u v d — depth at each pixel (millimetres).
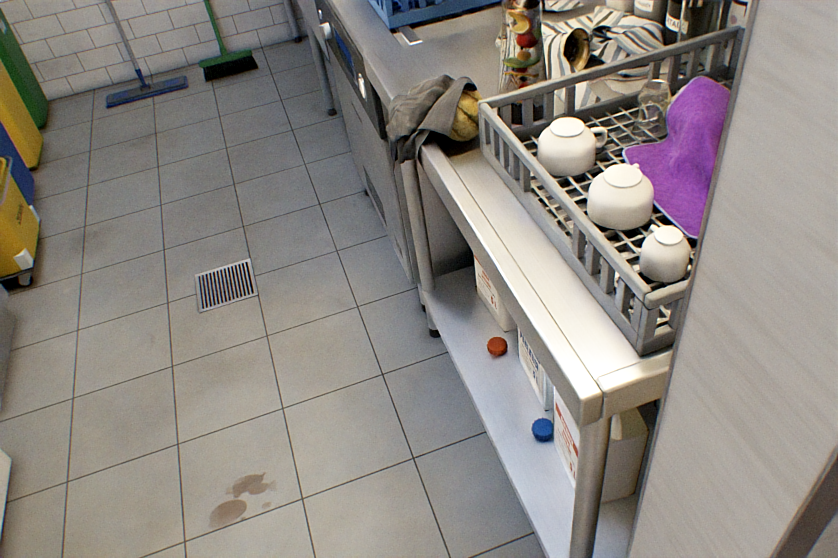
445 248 1909
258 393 1947
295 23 3559
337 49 1854
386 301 2156
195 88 3380
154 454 1837
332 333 2083
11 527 1726
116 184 2827
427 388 1892
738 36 1151
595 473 930
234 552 1611
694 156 971
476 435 1766
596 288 858
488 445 1740
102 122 3232
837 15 242
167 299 2280
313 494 1697
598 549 1320
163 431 1889
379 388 1911
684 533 518
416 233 1731
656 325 767
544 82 1089
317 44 2799
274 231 2480
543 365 849
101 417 1949
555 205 999
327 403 1894
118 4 3282
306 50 3552
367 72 1452
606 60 1289
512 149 989
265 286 2271
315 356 2024
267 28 3588
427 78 1351
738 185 326
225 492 1729
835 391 305
